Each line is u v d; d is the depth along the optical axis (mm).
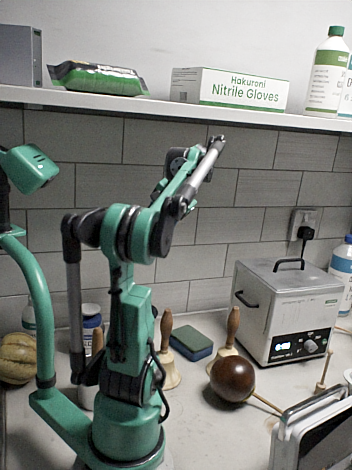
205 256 1054
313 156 1075
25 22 730
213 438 699
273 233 1115
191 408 762
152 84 855
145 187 922
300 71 980
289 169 1060
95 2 762
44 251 884
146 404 526
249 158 1002
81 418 594
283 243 1142
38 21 737
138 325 462
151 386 498
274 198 1074
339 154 1107
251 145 991
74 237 412
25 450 638
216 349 952
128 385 489
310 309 884
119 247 414
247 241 1090
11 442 649
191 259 1040
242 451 679
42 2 729
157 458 534
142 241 405
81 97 625
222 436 705
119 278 444
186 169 548
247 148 989
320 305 892
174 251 1012
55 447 649
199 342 916
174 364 827
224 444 689
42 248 880
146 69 840
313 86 870
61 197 857
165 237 422
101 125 837
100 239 418
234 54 902
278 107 823
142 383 487
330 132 1079
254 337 910
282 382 862
